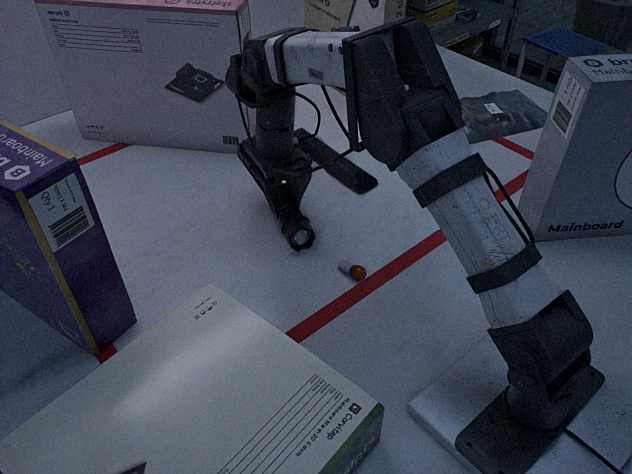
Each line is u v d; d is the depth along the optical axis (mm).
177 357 599
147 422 542
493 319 544
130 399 561
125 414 549
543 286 528
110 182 955
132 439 529
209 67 902
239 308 650
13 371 673
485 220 526
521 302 513
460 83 1220
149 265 806
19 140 566
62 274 587
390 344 701
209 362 594
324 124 1094
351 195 927
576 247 832
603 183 770
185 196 926
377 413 551
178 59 902
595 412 611
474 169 538
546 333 509
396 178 961
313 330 718
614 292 765
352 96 547
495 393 628
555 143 750
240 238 849
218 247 834
